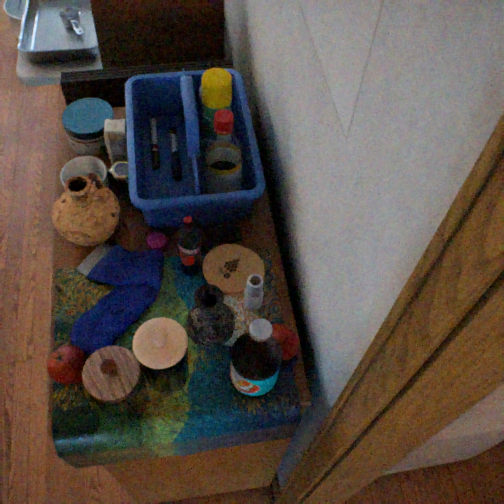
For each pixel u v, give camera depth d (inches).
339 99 25.97
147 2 49.28
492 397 33.26
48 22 65.95
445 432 35.60
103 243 40.97
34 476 65.46
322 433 34.16
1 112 97.29
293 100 35.54
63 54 61.15
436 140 16.82
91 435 33.89
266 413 35.27
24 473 65.57
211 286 34.15
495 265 13.50
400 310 19.41
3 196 87.46
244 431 35.65
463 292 15.11
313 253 34.64
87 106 45.28
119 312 37.91
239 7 54.56
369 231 23.87
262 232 42.59
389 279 22.08
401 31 18.36
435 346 17.94
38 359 73.41
